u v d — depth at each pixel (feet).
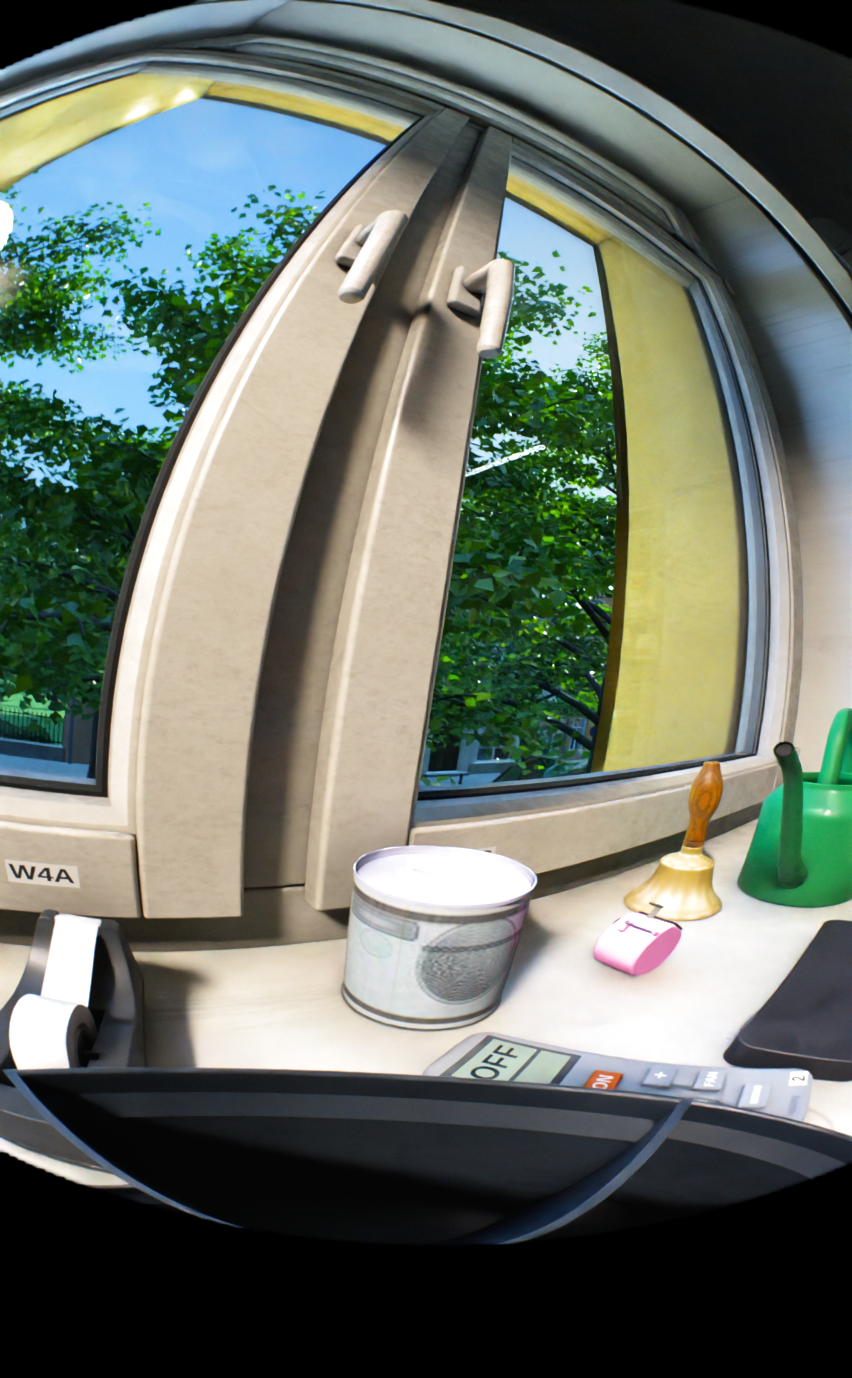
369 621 0.902
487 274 0.996
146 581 0.732
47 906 0.515
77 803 0.639
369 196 0.967
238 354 0.821
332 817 0.823
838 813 0.978
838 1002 0.386
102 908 0.568
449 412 1.042
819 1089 0.180
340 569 0.958
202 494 0.751
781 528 2.205
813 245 1.566
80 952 0.407
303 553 0.919
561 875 1.229
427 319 1.035
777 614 2.141
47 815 0.580
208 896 0.674
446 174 1.274
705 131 0.919
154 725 0.683
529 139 1.687
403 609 0.941
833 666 2.142
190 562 0.737
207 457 0.761
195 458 0.763
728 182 2.441
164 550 0.731
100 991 0.372
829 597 2.234
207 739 0.726
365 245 0.758
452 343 1.069
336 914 0.866
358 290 0.738
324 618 0.933
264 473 0.811
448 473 1.025
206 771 0.717
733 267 2.797
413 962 0.550
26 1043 0.170
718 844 1.623
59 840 0.562
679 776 1.529
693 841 1.103
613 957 0.715
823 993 0.432
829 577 2.250
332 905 0.794
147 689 0.687
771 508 2.247
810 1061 0.248
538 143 1.733
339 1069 0.379
